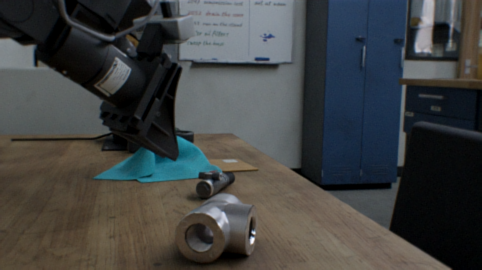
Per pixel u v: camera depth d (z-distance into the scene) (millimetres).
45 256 467
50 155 1007
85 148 1104
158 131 624
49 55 522
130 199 678
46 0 543
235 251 470
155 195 703
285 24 4267
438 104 2678
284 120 4391
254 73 4281
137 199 679
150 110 589
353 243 520
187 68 4161
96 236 526
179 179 803
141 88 584
